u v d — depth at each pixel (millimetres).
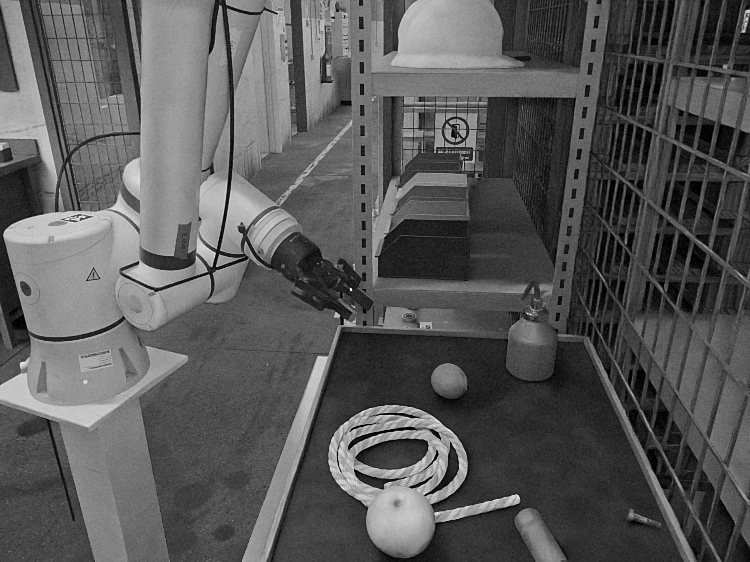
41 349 978
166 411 2511
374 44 15812
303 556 647
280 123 7519
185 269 940
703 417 853
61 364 977
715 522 1102
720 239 1630
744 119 738
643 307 1806
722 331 1092
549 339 940
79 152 3049
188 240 918
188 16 754
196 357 2920
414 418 841
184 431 2386
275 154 7540
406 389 944
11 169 2896
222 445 2306
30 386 1006
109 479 1095
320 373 1048
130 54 2818
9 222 2994
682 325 1114
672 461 1916
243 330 3178
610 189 1889
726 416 855
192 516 1972
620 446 815
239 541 1876
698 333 730
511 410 892
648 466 763
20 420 2456
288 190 5883
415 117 6444
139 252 936
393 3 2004
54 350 971
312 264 979
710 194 1659
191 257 942
